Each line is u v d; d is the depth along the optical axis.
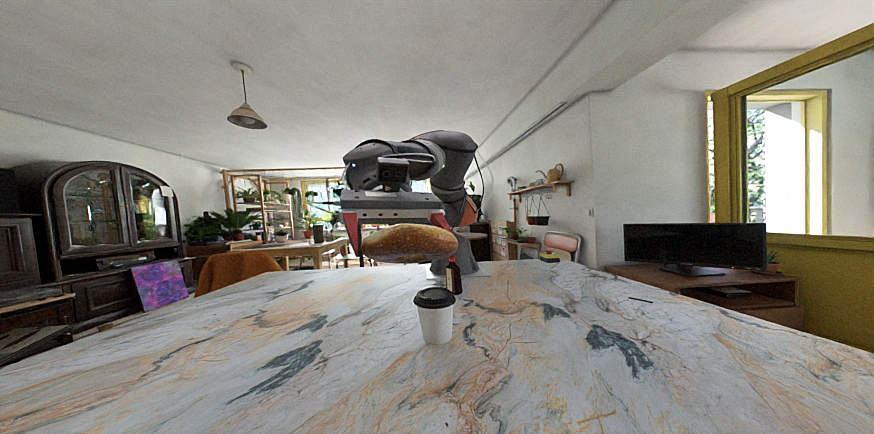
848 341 1.022
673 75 1.395
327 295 0.763
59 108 1.762
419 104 1.939
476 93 1.800
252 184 4.400
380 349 0.438
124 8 0.983
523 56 1.394
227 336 0.513
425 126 2.422
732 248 1.086
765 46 1.396
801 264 1.136
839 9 1.145
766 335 0.430
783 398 0.292
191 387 0.356
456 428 0.269
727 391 0.306
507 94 1.835
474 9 1.059
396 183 0.310
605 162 1.388
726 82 1.419
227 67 1.380
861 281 0.980
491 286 0.785
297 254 2.171
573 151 1.532
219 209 3.611
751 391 0.304
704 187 1.437
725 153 1.368
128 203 2.151
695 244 1.160
